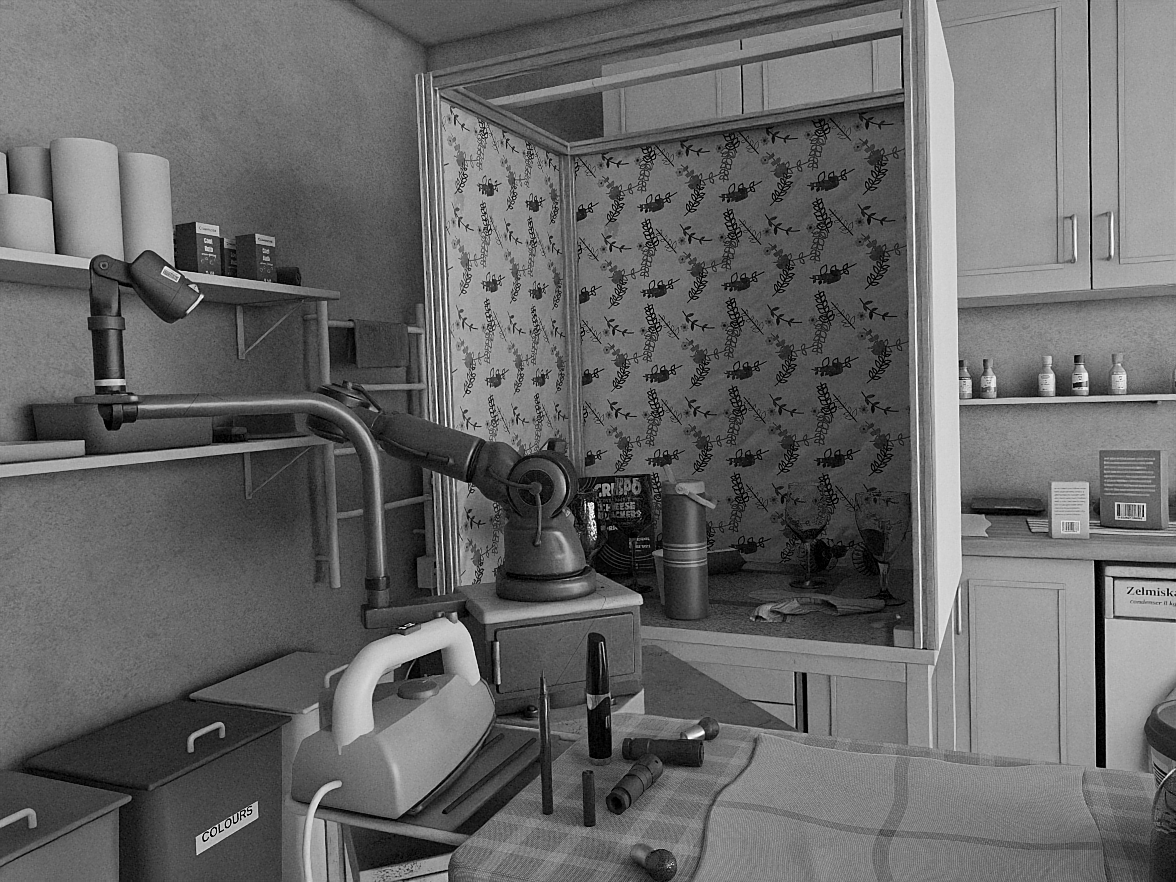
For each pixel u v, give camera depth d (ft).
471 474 3.779
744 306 6.757
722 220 6.791
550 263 7.087
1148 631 6.052
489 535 6.223
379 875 2.735
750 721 3.822
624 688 3.739
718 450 6.905
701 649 4.999
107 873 5.053
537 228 6.901
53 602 6.054
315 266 8.487
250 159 7.748
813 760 2.907
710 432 6.924
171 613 6.931
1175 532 6.348
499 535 6.343
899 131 6.227
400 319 9.720
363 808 2.614
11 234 5.068
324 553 8.548
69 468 5.249
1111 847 2.315
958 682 6.530
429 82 5.506
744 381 6.789
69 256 5.268
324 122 8.632
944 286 5.044
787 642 4.758
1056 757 6.303
